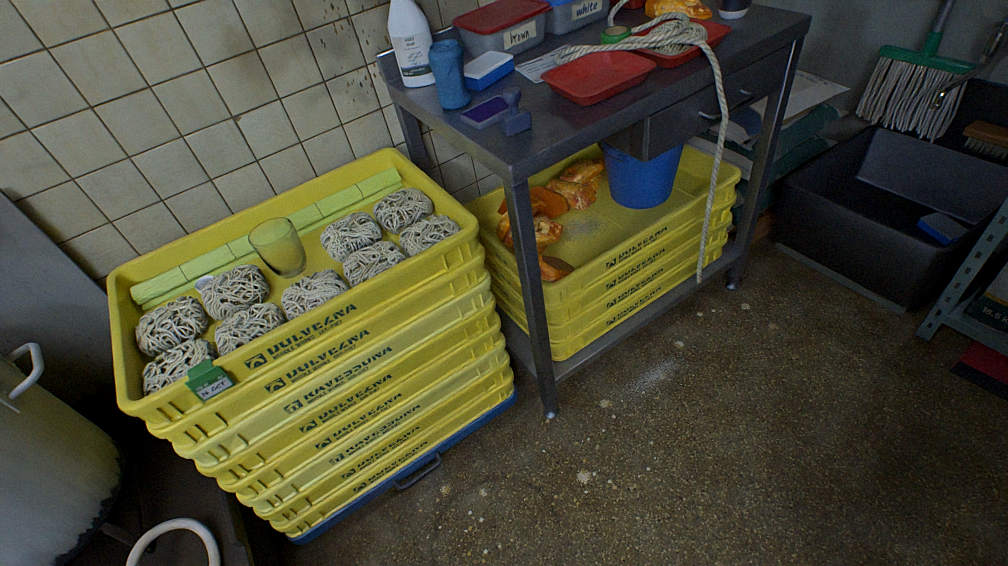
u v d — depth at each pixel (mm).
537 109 931
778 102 1153
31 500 806
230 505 1043
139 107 928
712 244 1408
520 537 1180
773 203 1729
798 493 1154
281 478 998
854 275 1461
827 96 1543
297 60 1029
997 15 1284
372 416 1059
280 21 976
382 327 939
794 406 1300
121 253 1043
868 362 1354
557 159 858
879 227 1331
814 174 1585
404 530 1232
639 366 1455
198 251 1068
